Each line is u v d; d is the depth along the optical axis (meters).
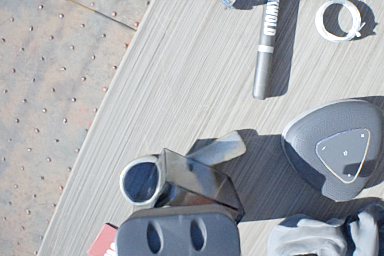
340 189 0.387
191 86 0.391
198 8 0.375
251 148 0.407
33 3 1.129
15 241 1.294
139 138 0.400
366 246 0.393
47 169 1.241
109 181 0.408
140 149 0.402
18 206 1.266
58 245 0.422
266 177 0.414
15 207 1.266
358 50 0.390
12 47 1.154
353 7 0.367
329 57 0.390
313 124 0.372
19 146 1.221
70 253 0.425
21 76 1.175
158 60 0.384
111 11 1.147
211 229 0.135
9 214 1.271
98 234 0.419
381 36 0.387
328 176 0.383
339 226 0.422
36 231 1.288
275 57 0.388
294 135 0.376
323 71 0.393
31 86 1.183
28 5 1.129
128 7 1.147
